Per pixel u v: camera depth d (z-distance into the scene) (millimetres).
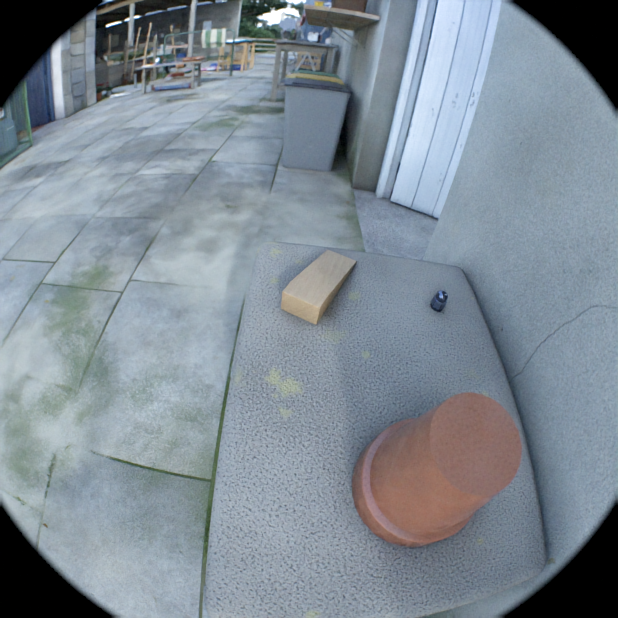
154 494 538
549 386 267
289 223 1280
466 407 182
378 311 377
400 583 173
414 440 182
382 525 192
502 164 371
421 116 1198
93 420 618
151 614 341
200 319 886
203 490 568
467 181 477
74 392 658
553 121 248
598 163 193
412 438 185
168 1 6779
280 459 245
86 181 1453
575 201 237
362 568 183
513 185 350
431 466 158
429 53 982
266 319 348
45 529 391
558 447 230
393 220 1418
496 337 384
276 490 225
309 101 1399
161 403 691
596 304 211
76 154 1793
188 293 948
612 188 180
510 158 350
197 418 683
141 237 1119
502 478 148
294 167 1694
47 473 488
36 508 420
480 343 361
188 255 1072
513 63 294
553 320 275
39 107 2609
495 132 378
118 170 1557
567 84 205
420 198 1466
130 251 1056
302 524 207
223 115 2516
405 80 1117
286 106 1427
